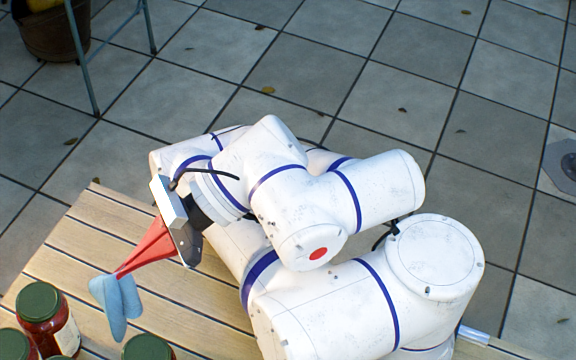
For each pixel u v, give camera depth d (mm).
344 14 3113
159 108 2644
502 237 2324
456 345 1264
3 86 2688
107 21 2993
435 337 1072
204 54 2868
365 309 966
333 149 2551
